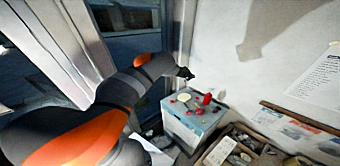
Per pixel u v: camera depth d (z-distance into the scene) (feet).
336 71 1.702
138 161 1.651
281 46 1.996
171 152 4.911
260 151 2.854
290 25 1.797
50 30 1.397
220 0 2.292
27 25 1.272
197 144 3.296
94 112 0.796
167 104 3.449
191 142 3.561
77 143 0.638
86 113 0.791
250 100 2.938
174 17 2.800
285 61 2.060
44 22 1.332
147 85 1.253
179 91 4.031
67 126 0.687
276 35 1.970
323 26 1.585
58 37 1.476
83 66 1.849
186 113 3.090
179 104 3.451
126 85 1.053
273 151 2.889
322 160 2.455
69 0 1.362
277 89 2.376
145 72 1.231
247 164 2.615
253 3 1.970
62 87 1.864
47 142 0.612
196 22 2.901
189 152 4.210
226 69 2.974
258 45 2.224
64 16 1.383
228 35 2.519
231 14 2.280
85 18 1.543
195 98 3.646
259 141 3.197
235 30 2.373
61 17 1.396
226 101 3.529
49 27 1.379
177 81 4.159
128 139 1.783
